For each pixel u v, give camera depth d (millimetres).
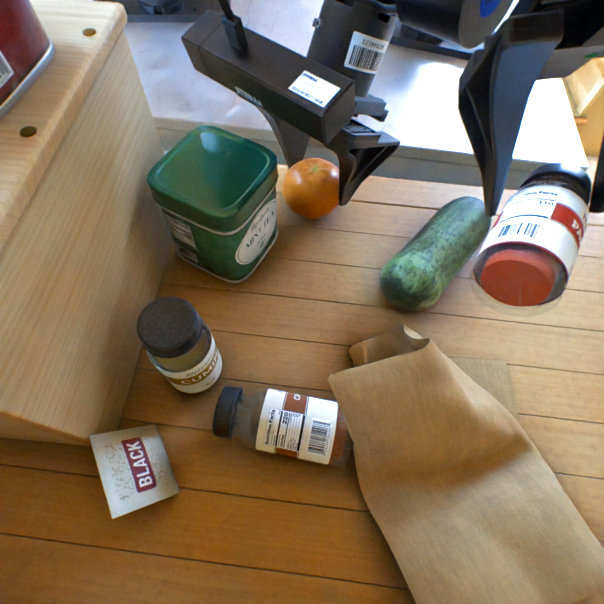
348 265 384
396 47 539
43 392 208
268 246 384
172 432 304
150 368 329
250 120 459
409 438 248
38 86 206
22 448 296
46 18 237
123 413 310
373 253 391
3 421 208
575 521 258
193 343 244
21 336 188
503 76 169
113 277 275
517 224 205
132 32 542
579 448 305
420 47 534
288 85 225
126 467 261
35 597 253
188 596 255
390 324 353
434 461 267
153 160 326
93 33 230
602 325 357
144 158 308
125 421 308
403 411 241
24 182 176
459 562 247
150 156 320
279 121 345
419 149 445
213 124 457
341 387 238
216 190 297
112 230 267
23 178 176
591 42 179
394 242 398
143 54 518
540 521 259
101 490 284
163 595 255
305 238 398
